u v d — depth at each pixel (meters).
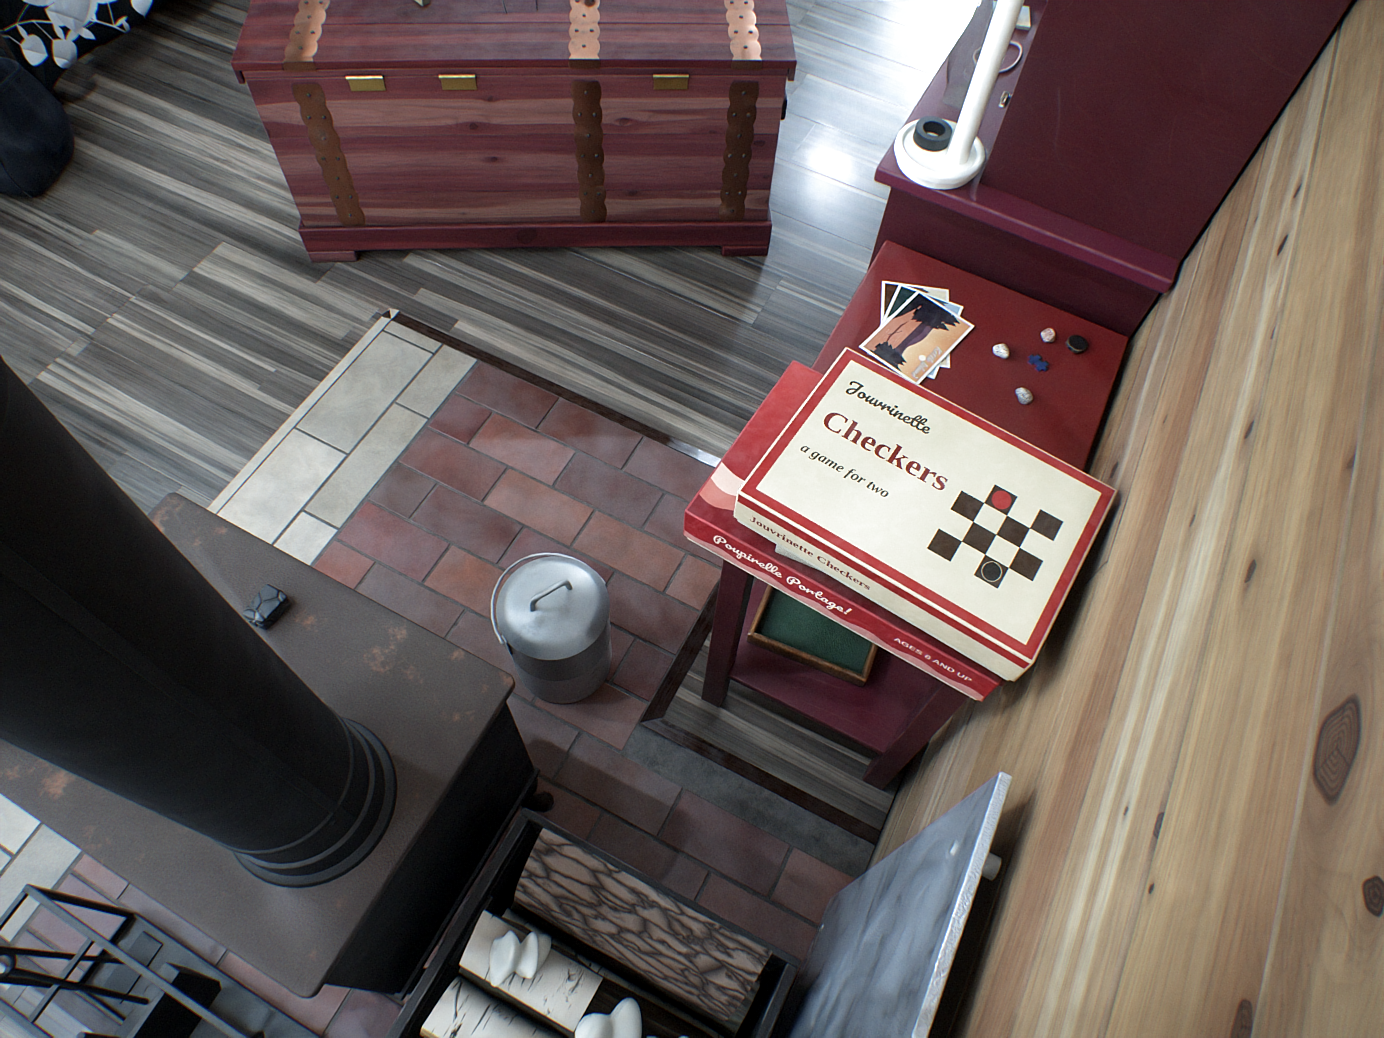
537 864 1.136
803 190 2.374
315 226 2.088
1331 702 0.400
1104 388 1.291
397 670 1.048
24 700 0.474
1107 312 1.363
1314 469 0.533
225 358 2.020
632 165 2.002
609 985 1.153
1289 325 0.690
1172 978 0.425
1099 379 1.298
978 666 1.000
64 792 0.960
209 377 1.992
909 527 0.953
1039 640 0.898
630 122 1.906
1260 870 0.396
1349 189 0.689
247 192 2.278
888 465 0.990
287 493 1.846
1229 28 0.989
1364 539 0.436
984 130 1.356
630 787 1.595
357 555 1.787
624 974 1.312
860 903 1.155
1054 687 0.895
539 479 1.892
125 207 2.235
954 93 1.396
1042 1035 0.534
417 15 1.822
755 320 2.147
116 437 1.905
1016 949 0.650
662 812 1.577
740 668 1.545
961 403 1.264
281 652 1.051
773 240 2.279
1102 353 1.323
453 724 1.021
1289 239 0.788
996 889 0.768
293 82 1.770
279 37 1.769
